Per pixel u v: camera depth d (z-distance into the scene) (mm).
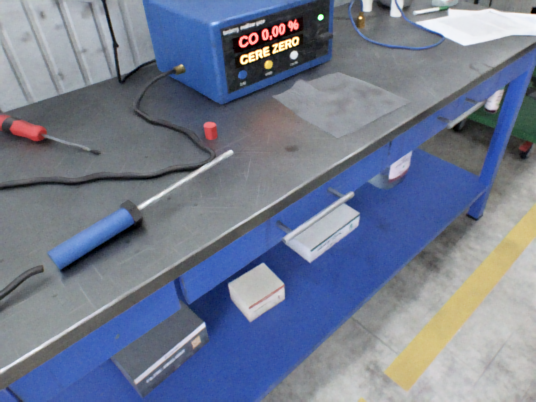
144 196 672
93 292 527
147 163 743
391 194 1635
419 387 1233
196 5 889
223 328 1188
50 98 945
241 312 1228
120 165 740
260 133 816
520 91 1406
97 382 1072
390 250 1408
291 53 974
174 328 1087
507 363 1286
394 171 1597
